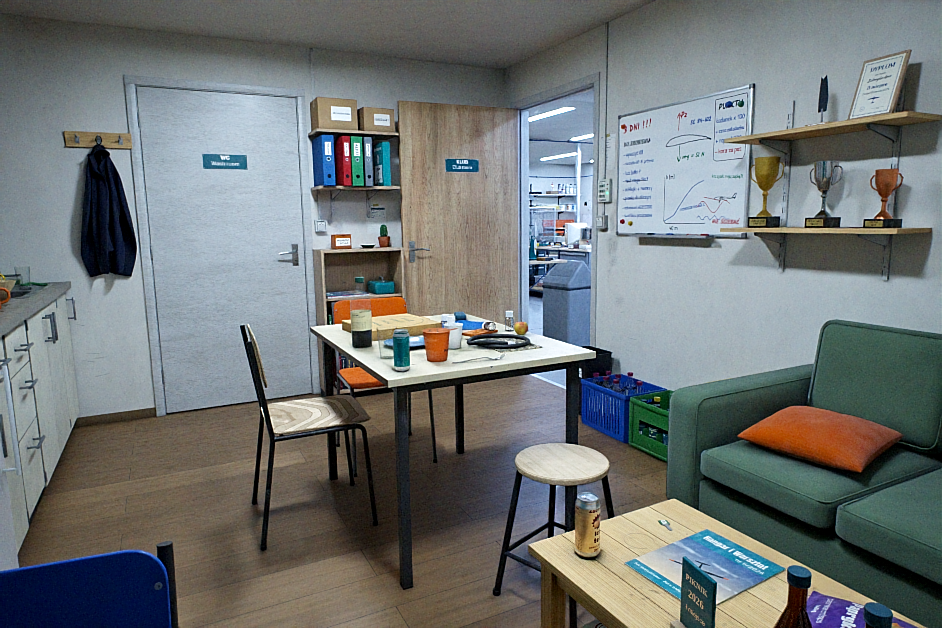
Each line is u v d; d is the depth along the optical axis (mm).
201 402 4016
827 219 2374
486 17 3485
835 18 2418
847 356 2196
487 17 3485
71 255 3583
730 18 2850
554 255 12177
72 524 2498
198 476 2955
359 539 2345
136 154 3655
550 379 4642
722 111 2917
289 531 2414
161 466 3084
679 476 2204
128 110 3607
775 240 2664
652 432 3120
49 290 3080
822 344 2302
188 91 3751
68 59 3457
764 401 2253
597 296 3898
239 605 1951
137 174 3670
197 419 3820
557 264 5560
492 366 2013
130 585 769
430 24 3593
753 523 1956
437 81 4470
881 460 1949
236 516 2545
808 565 1794
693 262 3168
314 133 3963
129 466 3091
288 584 2060
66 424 3210
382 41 3917
